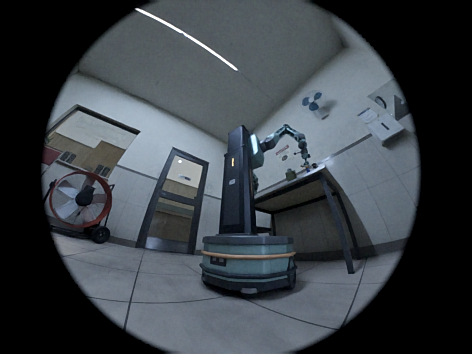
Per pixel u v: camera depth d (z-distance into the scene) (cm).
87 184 103.2
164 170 228.4
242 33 158.9
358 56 120.7
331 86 159.5
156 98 264.2
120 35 138.7
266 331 17.9
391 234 63.3
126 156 188.2
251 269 41.0
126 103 228.2
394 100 78.9
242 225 58.3
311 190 113.5
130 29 134.8
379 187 83.0
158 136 248.0
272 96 258.4
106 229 103.5
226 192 76.9
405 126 69.3
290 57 184.7
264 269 40.4
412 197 57.0
